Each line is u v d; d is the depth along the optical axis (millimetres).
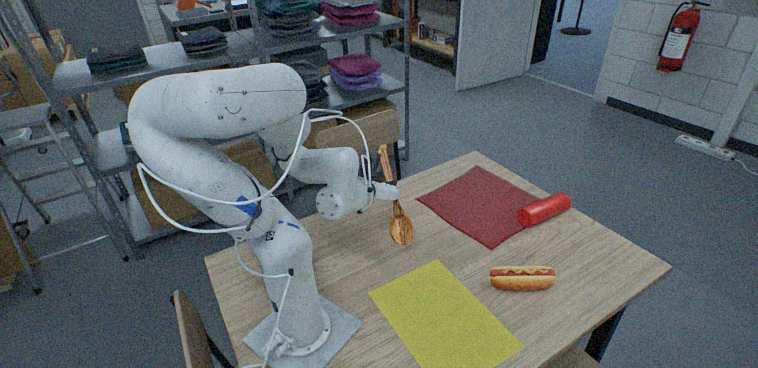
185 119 479
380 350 836
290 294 735
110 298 1946
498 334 852
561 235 1090
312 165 815
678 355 1550
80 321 1843
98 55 1848
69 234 2371
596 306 896
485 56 3761
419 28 4565
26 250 2041
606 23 5573
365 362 816
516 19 3712
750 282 1815
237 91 491
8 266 2038
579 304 903
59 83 1719
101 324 1822
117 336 1764
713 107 2760
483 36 3636
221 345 1698
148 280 2031
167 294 1947
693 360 1530
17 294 2001
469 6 3413
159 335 1756
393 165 2807
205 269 2072
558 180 2550
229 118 484
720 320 1664
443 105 3598
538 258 1025
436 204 1230
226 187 565
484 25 3581
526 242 1075
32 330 1816
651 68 3022
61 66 1930
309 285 758
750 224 2124
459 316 894
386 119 1627
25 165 3100
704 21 2648
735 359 1524
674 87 2929
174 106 481
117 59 1804
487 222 1147
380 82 2588
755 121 2587
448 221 1160
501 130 3146
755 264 1899
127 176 2881
